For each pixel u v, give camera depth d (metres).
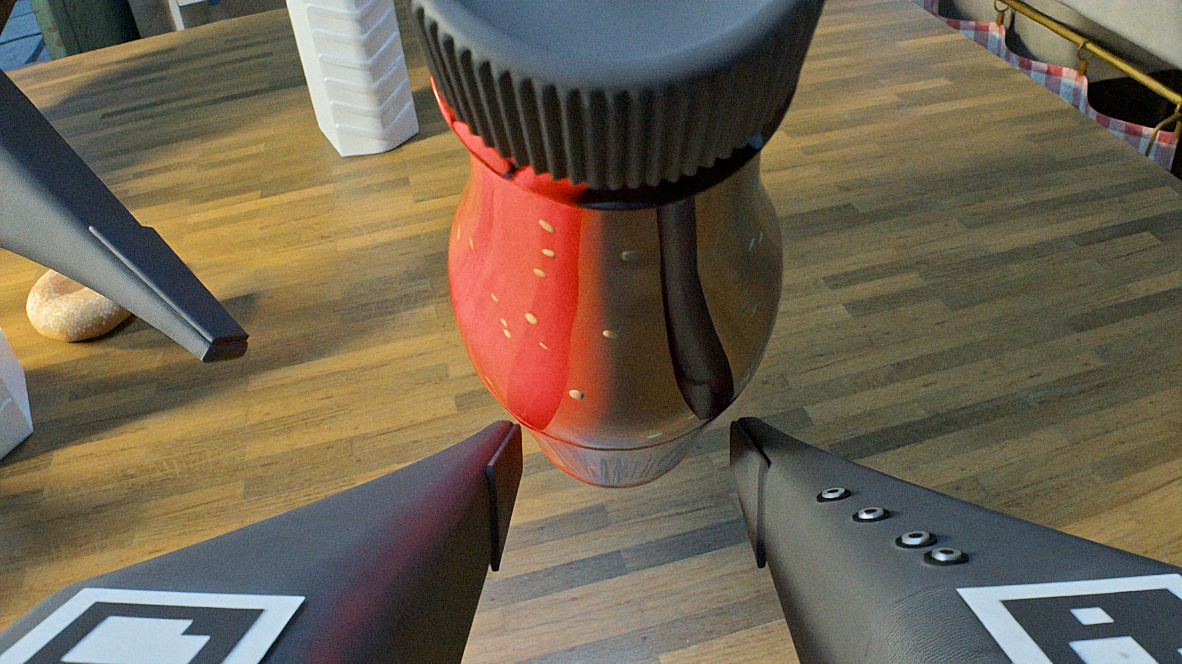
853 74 0.779
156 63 0.955
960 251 0.567
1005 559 0.071
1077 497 0.409
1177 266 0.537
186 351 0.550
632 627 0.379
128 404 0.516
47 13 1.974
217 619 0.063
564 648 0.374
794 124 0.714
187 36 1.013
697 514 0.424
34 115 0.170
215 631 0.061
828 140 0.690
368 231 0.640
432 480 0.106
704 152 0.055
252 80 0.882
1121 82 1.570
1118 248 0.557
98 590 0.067
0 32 0.191
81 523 0.445
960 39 0.828
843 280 0.553
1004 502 0.412
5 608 0.405
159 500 0.455
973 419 0.454
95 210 0.155
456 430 0.479
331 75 0.687
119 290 0.148
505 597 0.396
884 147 0.676
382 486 0.103
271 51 0.941
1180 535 0.385
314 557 0.076
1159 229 0.570
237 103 0.841
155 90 0.892
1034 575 0.067
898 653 0.063
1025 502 0.410
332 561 0.076
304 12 0.664
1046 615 0.060
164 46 0.996
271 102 0.834
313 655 0.060
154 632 0.061
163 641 0.059
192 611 0.064
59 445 0.492
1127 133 0.802
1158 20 0.739
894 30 0.852
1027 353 0.489
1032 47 0.984
